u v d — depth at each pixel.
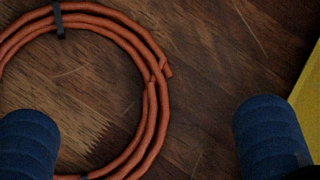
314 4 0.627
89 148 0.599
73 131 0.598
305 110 0.617
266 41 0.620
